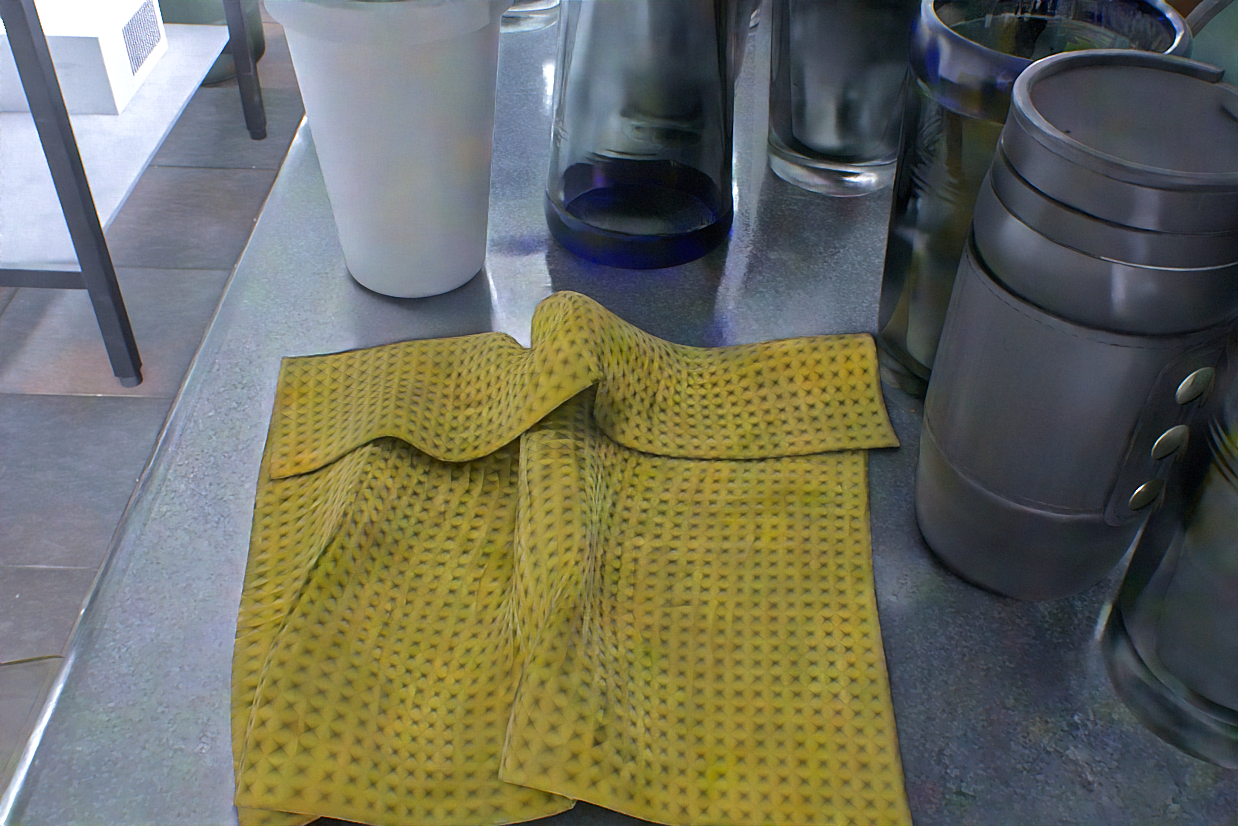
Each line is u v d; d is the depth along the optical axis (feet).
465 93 1.511
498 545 1.351
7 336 6.424
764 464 1.469
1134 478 1.152
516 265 1.786
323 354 1.606
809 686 1.220
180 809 1.103
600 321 1.438
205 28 7.663
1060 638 1.283
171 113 6.793
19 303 6.650
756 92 2.239
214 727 1.170
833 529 1.388
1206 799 1.141
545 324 1.486
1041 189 1.032
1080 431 1.124
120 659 1.227
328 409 1.506
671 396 1.532
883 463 1.482
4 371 6.204
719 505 1.414
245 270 1.760
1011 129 1.067
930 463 1.291
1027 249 1.060
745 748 1.162
